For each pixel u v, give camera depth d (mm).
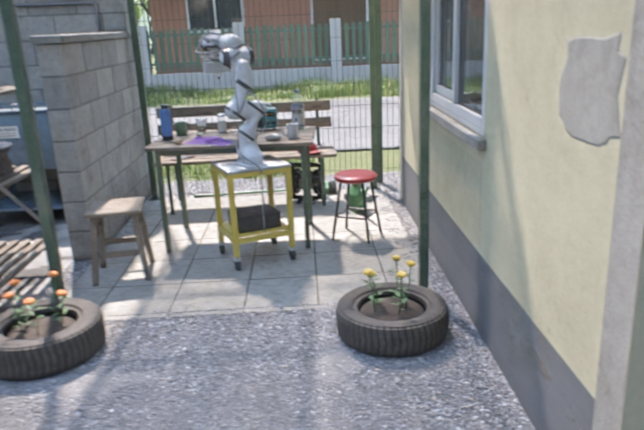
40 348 2759
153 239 4623
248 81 3808
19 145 4857
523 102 2275
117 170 4860
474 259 3065
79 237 4202
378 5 5488
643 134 1484
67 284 3860
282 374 2769
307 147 4643
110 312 3451
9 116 4789
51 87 3908
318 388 2652
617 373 1672
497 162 2619
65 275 4003
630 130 1541
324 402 2557
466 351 2902
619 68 1576
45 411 2571
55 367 2806
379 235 4502
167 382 2742
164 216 4245
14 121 4802
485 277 2888
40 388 2733
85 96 4234
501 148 2556
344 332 2943
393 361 2826
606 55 1640
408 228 4649
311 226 4765
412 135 4642
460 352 2899
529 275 2305
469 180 3083
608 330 1710
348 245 4328
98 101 4500
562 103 1931
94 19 5306
